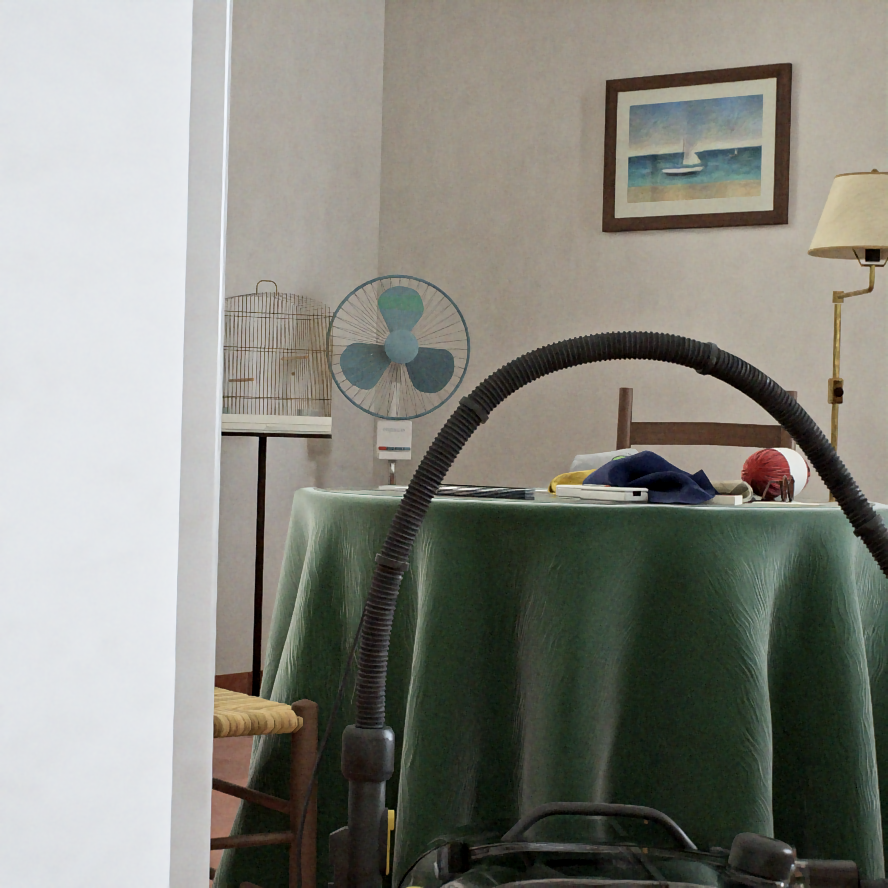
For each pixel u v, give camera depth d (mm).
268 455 6542
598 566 2795
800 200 6011
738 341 6125
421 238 6840
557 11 6531
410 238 6868
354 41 6829
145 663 172
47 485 163
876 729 3075
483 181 6693
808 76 6002
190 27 174
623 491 2926
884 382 5844
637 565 2820
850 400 5906
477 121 6711
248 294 6027
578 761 2752
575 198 6479
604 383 6403
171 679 174
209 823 179
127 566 170
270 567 6560
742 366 2279
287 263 6593
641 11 6345
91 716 167
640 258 6333
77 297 165
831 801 2899
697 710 2802
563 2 6518
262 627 6537
